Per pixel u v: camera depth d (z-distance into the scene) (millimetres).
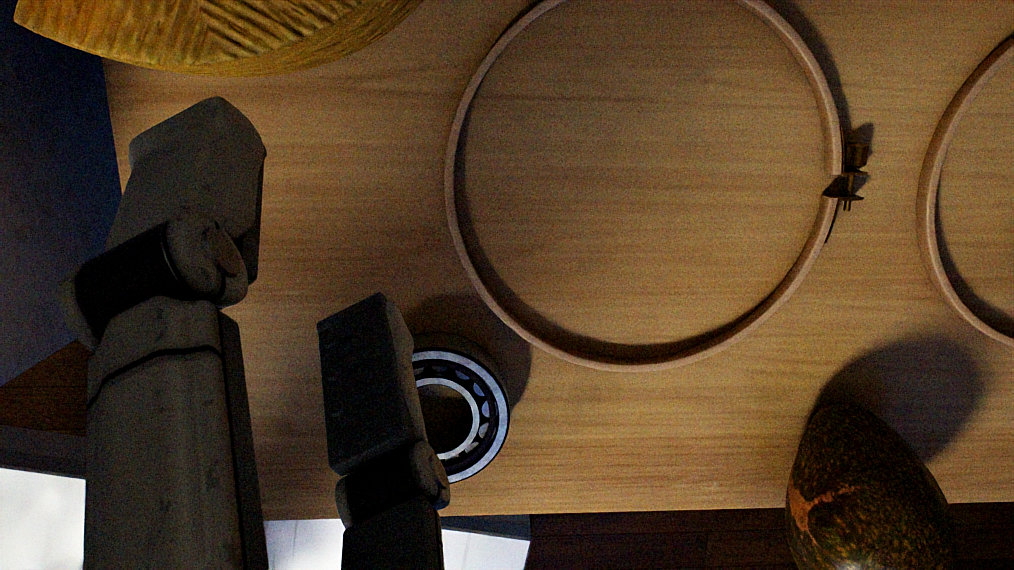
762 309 338
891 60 314
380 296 138
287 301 331
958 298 339
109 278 74
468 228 325
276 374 341
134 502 61
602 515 1326
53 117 331
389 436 116
